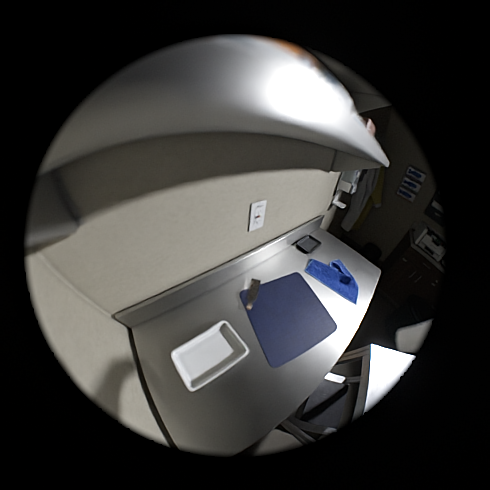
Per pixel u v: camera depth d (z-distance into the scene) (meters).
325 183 0.679
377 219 1.542
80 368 0.139
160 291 0.443
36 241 0.082
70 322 0.181
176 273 0.441
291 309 0.498
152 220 0.298
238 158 0.329
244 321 0.469
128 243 0.289
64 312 0.176
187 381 0.298
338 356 0.348
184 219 0.349
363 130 0.100
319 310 0.486
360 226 1.817
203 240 0.429
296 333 0.427
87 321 0.239
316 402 0.557
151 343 0.385
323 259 0.698
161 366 0.334
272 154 0.377
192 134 0.236
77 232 0.198
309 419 0.478
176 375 0.320
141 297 0.405
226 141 0.284
